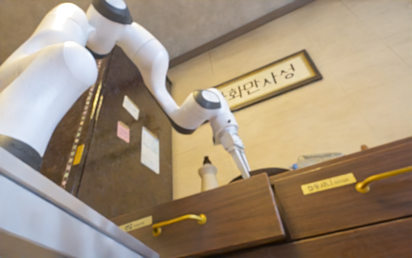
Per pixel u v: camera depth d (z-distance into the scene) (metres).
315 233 0.539
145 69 0.827
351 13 1.540
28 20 1.750
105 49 0.804
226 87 1.630
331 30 1.532
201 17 1.836
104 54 0.823
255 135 1.336
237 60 1.763
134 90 1.352
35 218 0.212
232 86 1.611
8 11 1.694
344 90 1.257
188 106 0.823
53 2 1.675
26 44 0.565
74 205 0.260
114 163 0.986
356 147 1.075
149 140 1.310
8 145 0.375
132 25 0.812
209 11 1.807
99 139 0.955
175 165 1.461
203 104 0.802
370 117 1.122
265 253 0.560
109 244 0.310
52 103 0.471
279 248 0.553
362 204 0.532
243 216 0.572
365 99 1.181
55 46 0.492
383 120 1.090
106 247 0.302
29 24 1.771
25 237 0.199
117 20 0.733
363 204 0.531
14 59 0.535
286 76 1.459
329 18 1.599
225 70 1.758
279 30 1.749
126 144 1.107
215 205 0.618
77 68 0.490
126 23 0.761
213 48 1.979
